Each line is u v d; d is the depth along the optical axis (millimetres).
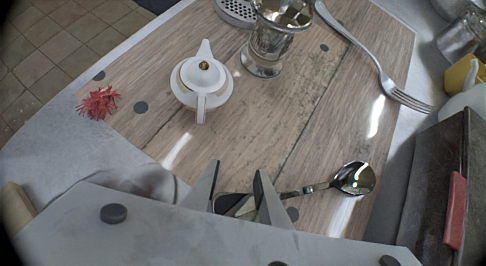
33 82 1104
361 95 266
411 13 394
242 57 242
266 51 214
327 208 198
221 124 208
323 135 229
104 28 1353
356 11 342
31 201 146
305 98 244
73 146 171
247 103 224
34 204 146
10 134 968
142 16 1460
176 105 205
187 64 181
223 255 50
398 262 60
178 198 175
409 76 308
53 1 1351
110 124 184
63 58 1205
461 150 185
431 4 443
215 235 56
